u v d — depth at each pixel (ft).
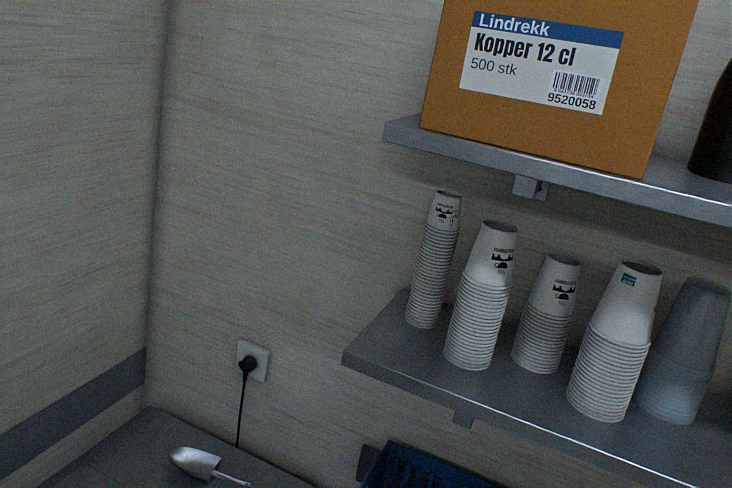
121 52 4.061
